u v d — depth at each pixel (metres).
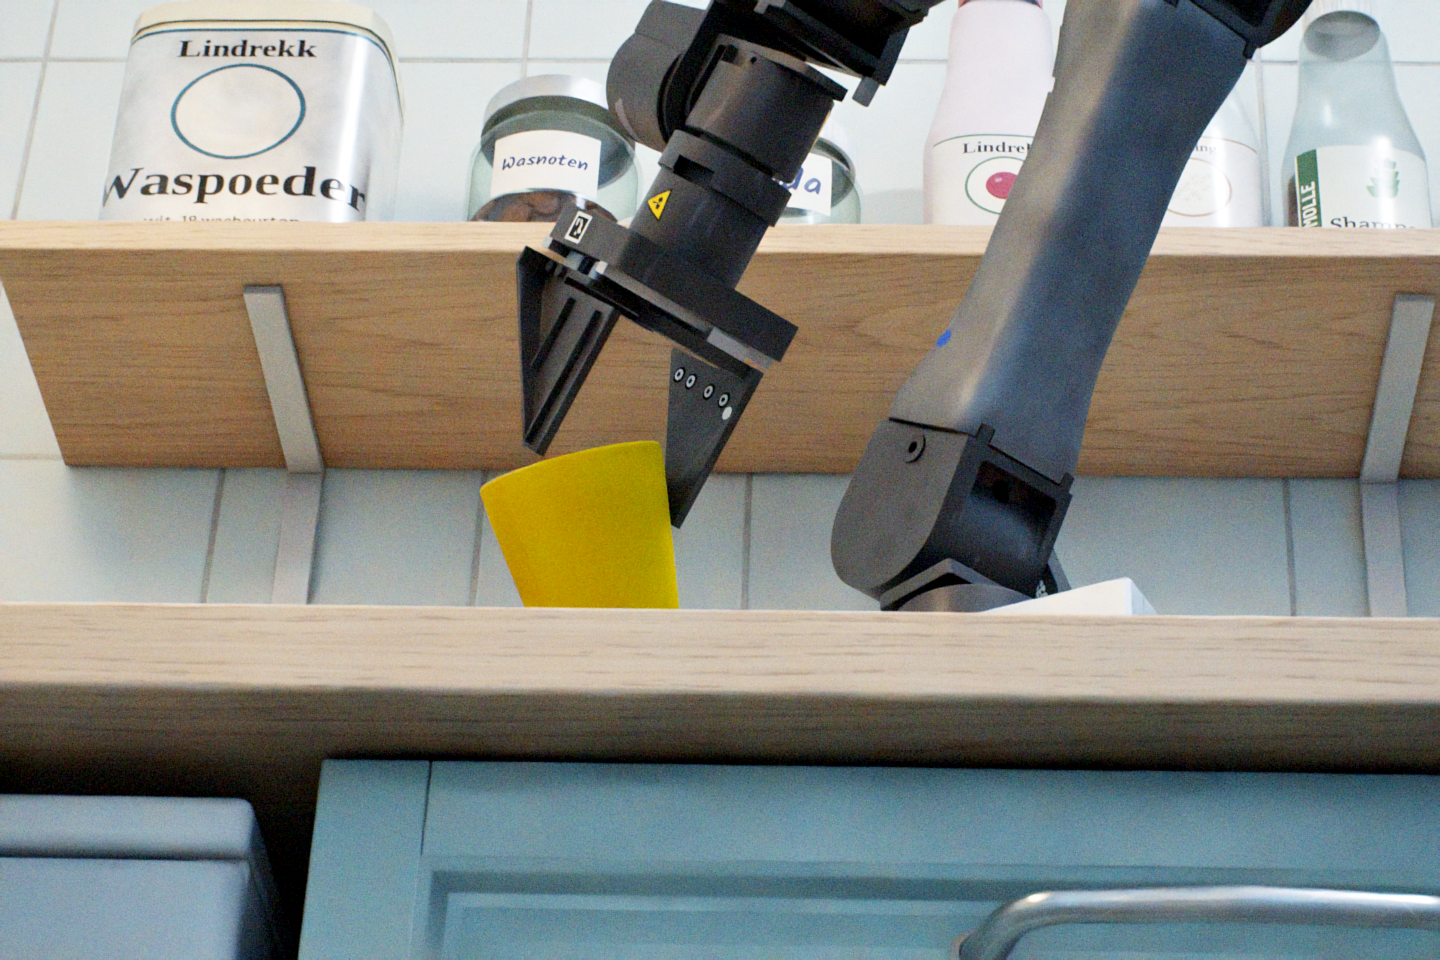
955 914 1.108
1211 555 1.890
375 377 1.866
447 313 1.816
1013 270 1.315
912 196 2.041
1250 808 1.117
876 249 1.760
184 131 1.877
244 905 1.123
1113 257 1.322
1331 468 1.901
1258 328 1.798
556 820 1.125
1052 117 1.336
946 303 1.791
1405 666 1.102
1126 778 1.125
